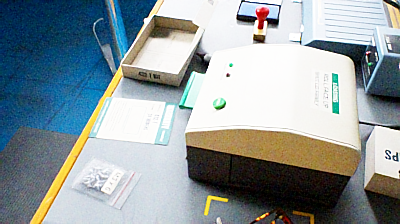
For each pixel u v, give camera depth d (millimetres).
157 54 818
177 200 562
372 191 569
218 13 940
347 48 766
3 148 1694
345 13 838
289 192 542
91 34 2340
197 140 503
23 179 1571
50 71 2083
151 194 570
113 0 1590
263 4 944
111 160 616
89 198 565
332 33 782
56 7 2578
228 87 533
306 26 826
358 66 785
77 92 1958
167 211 549
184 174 595
